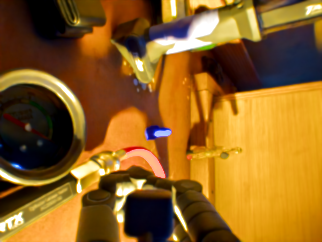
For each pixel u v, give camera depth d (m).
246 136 0.571
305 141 0.516
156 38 0.355
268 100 0.569
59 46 0.288
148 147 0.426
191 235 0.174
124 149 0.333
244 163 0.558
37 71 0.210
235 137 0.581
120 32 0.368
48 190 0.218
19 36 0.248
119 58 0.382
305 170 0.503
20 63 0.246
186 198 0.197
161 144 0.465
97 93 0.334
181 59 0.582
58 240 0.262
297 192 0.500
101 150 0.329
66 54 0.296
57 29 0.266
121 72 0.383
